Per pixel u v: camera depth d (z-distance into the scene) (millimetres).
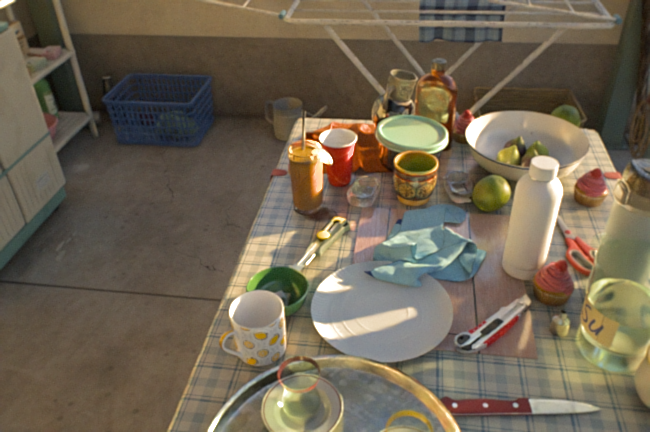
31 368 1859
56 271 2238
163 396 1755
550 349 900
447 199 1234
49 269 2249
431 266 1032
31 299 2116
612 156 2787
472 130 1351
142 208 2562
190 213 2519
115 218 2507
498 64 2865
